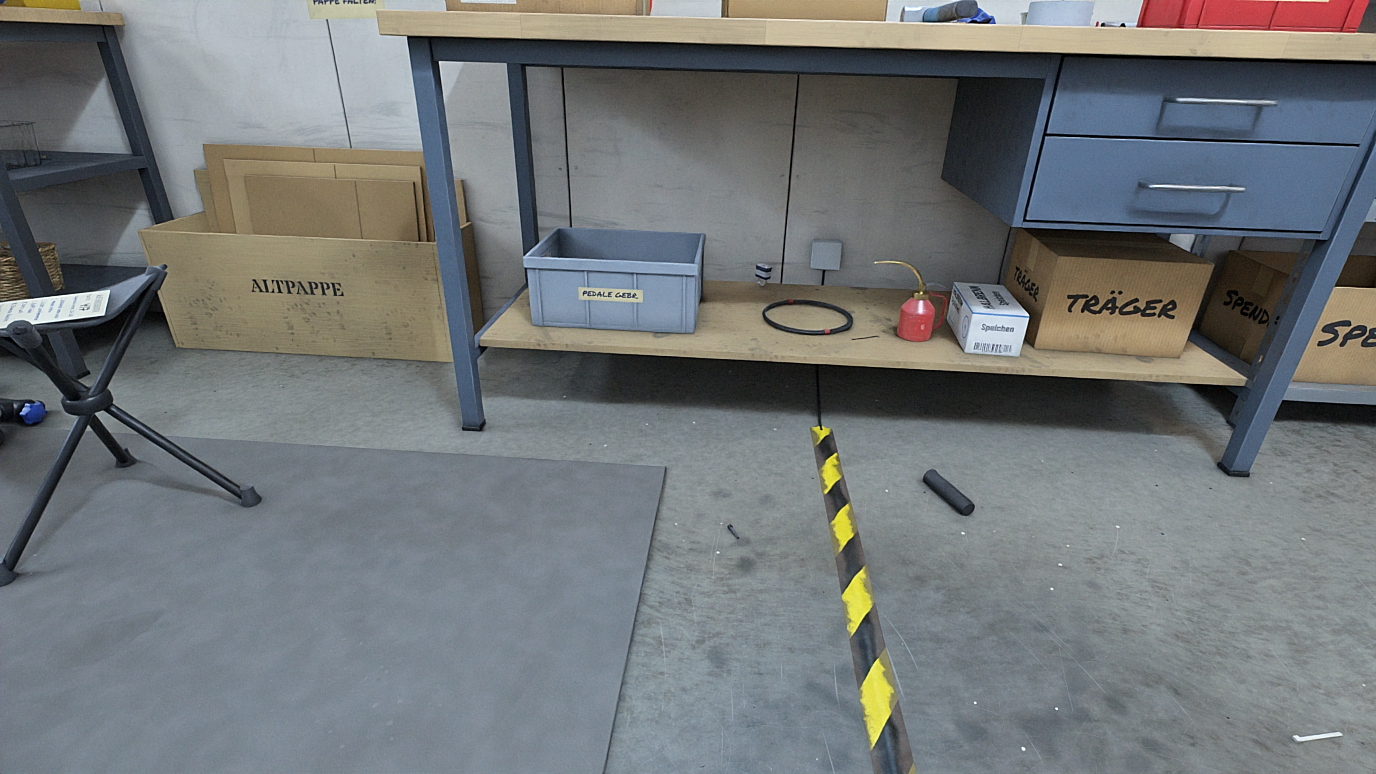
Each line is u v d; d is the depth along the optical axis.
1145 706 0.964
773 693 0.969
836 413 1.723
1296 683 1.006
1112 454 1.577
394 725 0.900
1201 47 1.119
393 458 1.474
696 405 1.743
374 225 1.989
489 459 1.480
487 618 1.071
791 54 1.213
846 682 0.989
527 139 1.834
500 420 1.650
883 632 1.076
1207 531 1.327
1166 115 1.207
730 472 1.471
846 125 1.832
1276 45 1.110
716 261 2.023
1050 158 1.252
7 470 1.400
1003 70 1.199
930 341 1.615
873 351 1.553
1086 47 1.131
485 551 1.212
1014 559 1.239
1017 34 1.131
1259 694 0.987
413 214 1.970
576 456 1.514
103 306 1.135
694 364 1.969
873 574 1.195
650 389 1.819
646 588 1.150
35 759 0.846
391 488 1.375
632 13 1.283
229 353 1.960
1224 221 1.278
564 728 0.902
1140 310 1.518
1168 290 1.492
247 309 1.916
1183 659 1.042
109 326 2.118
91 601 1.083
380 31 1.201
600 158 1.918
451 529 1.264
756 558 1.225
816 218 1.946
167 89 1.923
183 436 1.549
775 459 1.523
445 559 1.191
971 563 1.227
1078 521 1.345
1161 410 1.781
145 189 1.994
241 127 1.954
